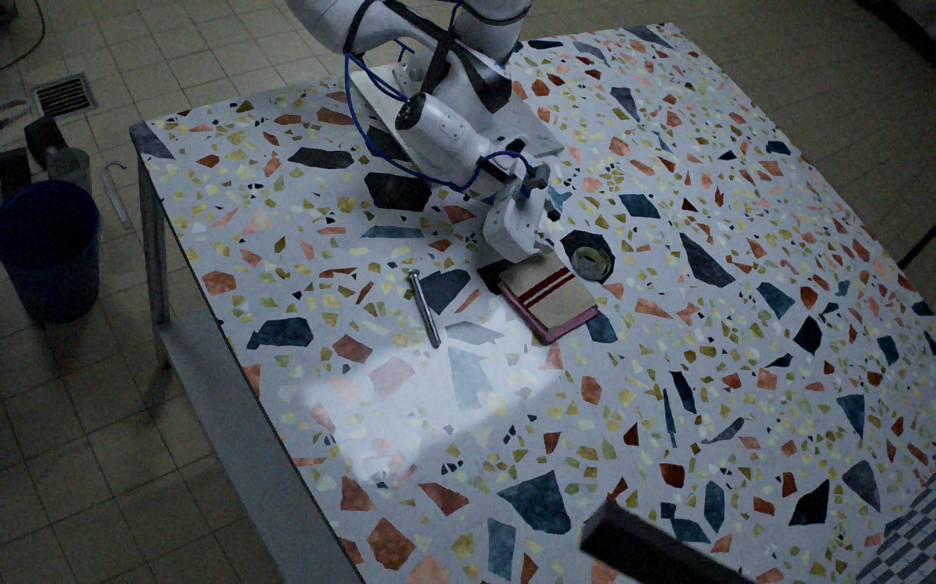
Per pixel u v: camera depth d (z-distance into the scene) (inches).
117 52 95.43
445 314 44.38
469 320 44.60
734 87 70.85
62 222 71.17
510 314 45.70
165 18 102.30
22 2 96.99
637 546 15.81
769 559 40.07
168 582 58.86
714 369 47.68
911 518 42.33
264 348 39.73
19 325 68.38
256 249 43.35
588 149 57.32
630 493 40.52
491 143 44.55
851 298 56.69
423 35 44.33
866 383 51.31
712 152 62.37
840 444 46.94
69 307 68.14
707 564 16.08
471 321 44.60
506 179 44.54
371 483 36.93
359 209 47.32
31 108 85.32
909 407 51.28
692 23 146.45
